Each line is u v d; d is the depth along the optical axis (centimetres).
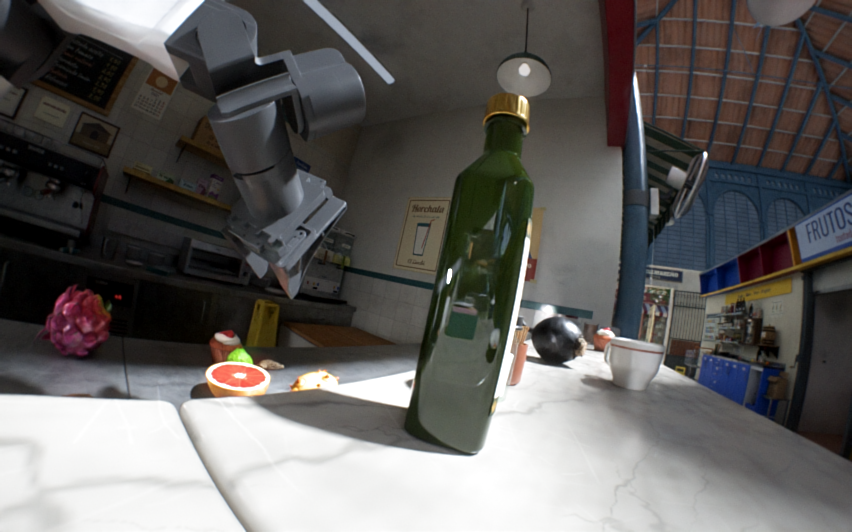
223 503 5.5
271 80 17.0
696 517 6.0
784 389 193.5
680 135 751.2
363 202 269.6
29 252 51.8
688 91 609.5
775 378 209.4
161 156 139.9
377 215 255.7
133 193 127.1
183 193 143.7
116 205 117.8
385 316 225.7
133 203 128.1
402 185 248.6
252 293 160.4
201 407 9.7
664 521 6.3
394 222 243.3
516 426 16.9
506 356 13.3
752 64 419.1
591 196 165.0
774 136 510.5
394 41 170.3
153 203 140.4
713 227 711.7
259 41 174.2
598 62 143.1
